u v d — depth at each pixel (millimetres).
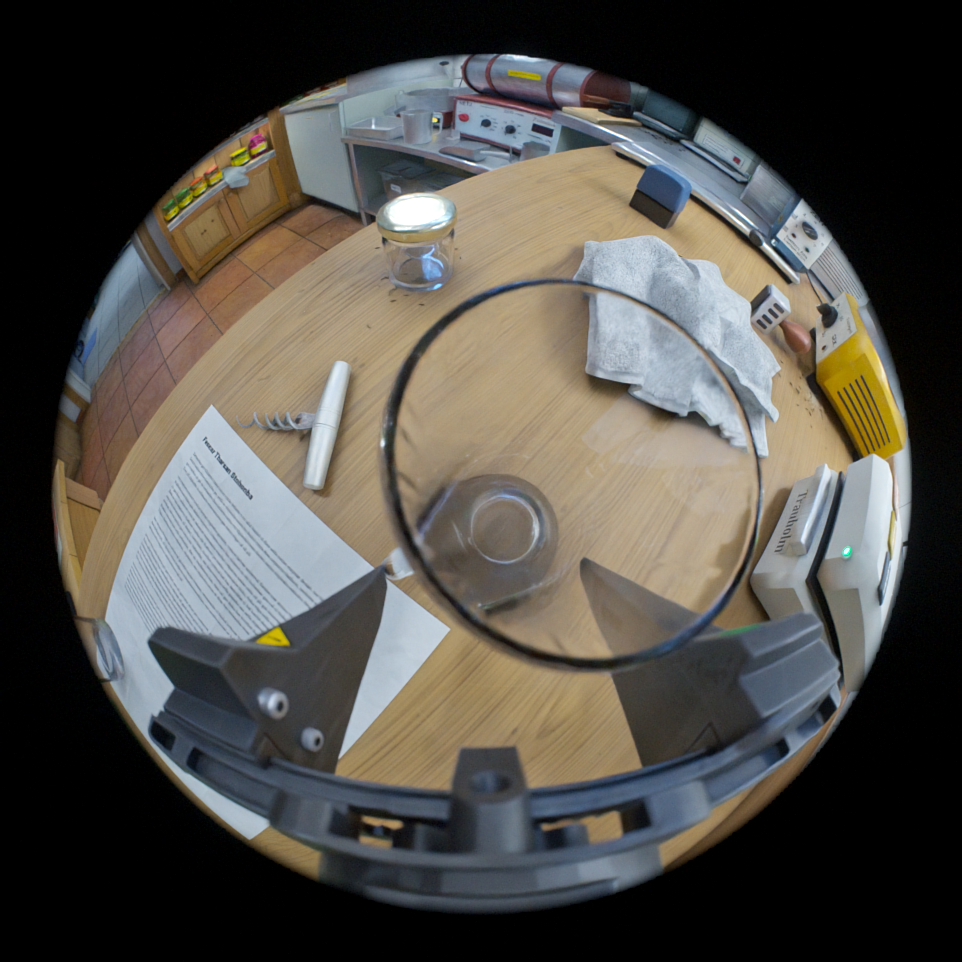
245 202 1130
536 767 166
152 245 863
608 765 168
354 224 1422
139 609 162
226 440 200
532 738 172
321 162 1033
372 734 166
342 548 191
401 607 186
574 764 168
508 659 183
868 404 180
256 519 190
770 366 253
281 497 195
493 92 569
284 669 60
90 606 146
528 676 182
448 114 745
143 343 1188
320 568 187
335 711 77
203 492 190
